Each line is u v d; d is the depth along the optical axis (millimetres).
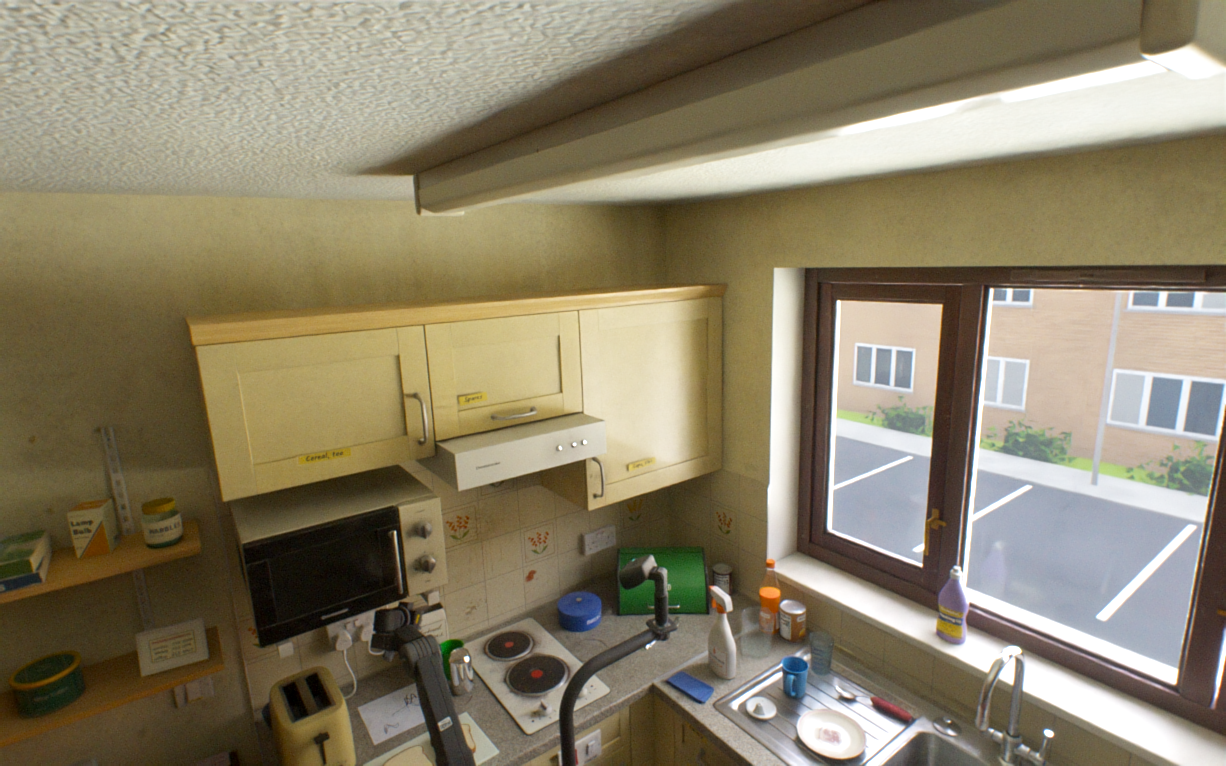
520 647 2105
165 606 1656
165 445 1603
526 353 1829
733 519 2392
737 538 2390
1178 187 1230
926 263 1654
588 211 2245
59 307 1442
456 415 1720
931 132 1042
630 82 676
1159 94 823
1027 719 1613
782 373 2171
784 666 1883
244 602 1761
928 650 1798
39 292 1418
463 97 713
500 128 888
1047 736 1495
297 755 1528
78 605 1546
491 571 2223
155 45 515
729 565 2411
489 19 485
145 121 772
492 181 1022
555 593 2407
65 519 1506
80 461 1507
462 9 464
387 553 1591
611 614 2304
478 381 1752
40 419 1452
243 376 1410
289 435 1485
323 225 1742
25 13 443
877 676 1915
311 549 1487
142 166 1097
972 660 1720
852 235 1816
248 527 1496
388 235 1850
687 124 646
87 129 803
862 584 2127
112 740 1631
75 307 1459
